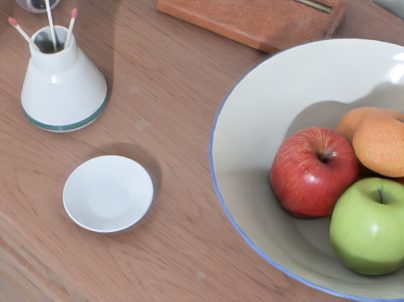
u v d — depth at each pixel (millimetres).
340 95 661
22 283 914
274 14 737
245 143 628
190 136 697
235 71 732
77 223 658
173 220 657
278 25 731
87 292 632
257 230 587
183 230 652
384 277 597
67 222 659
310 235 638
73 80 666
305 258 608
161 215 660
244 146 627
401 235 560
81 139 699
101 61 742
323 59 644
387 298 528
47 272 765
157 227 654
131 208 654
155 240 649
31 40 630
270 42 723
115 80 730
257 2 746
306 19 733
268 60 627
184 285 629
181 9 748
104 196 664
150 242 648
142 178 660
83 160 688
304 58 640
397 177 610
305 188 591
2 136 704
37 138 701
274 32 726
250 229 574
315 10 741
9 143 700
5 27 769
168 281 631
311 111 664
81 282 634
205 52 744
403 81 644
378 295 538
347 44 639
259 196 631
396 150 565
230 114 612
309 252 621
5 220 665
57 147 696
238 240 646
